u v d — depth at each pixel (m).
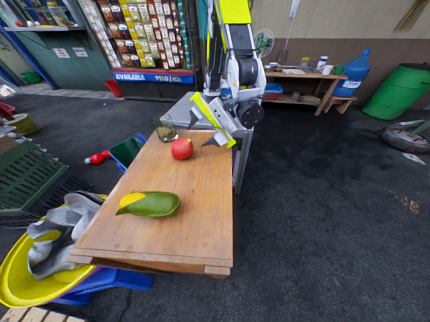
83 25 1.896
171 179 0.392
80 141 1.518
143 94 2.205
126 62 1.909
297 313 0.610
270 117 1.867
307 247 0.788
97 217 0.316
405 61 1.656
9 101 2.328
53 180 0.818
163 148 0.489
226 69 0.318
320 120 1.800
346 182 1.104
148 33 1.622
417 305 0.625
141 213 0.285
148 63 1.871
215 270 0.248
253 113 0.311
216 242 0.278
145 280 0.644
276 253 0.769
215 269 0.249
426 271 0.709
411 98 1.544
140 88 2.138
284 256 0.759
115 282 0.502
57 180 0.843
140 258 0.260
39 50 2.286
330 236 0.828
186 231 0.294
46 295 0.381
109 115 1.944
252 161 1.279
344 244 0.798
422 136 1.415
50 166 0.877
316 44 1.677
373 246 0.789
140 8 1.477
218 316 0.606
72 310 0.622
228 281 0.688
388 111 1.694
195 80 1.908
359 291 0.658
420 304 0.627
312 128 1.667
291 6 1.469
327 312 0.612
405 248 0.781
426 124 1.260
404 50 1.591
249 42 0.306
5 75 2.706
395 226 0.865
